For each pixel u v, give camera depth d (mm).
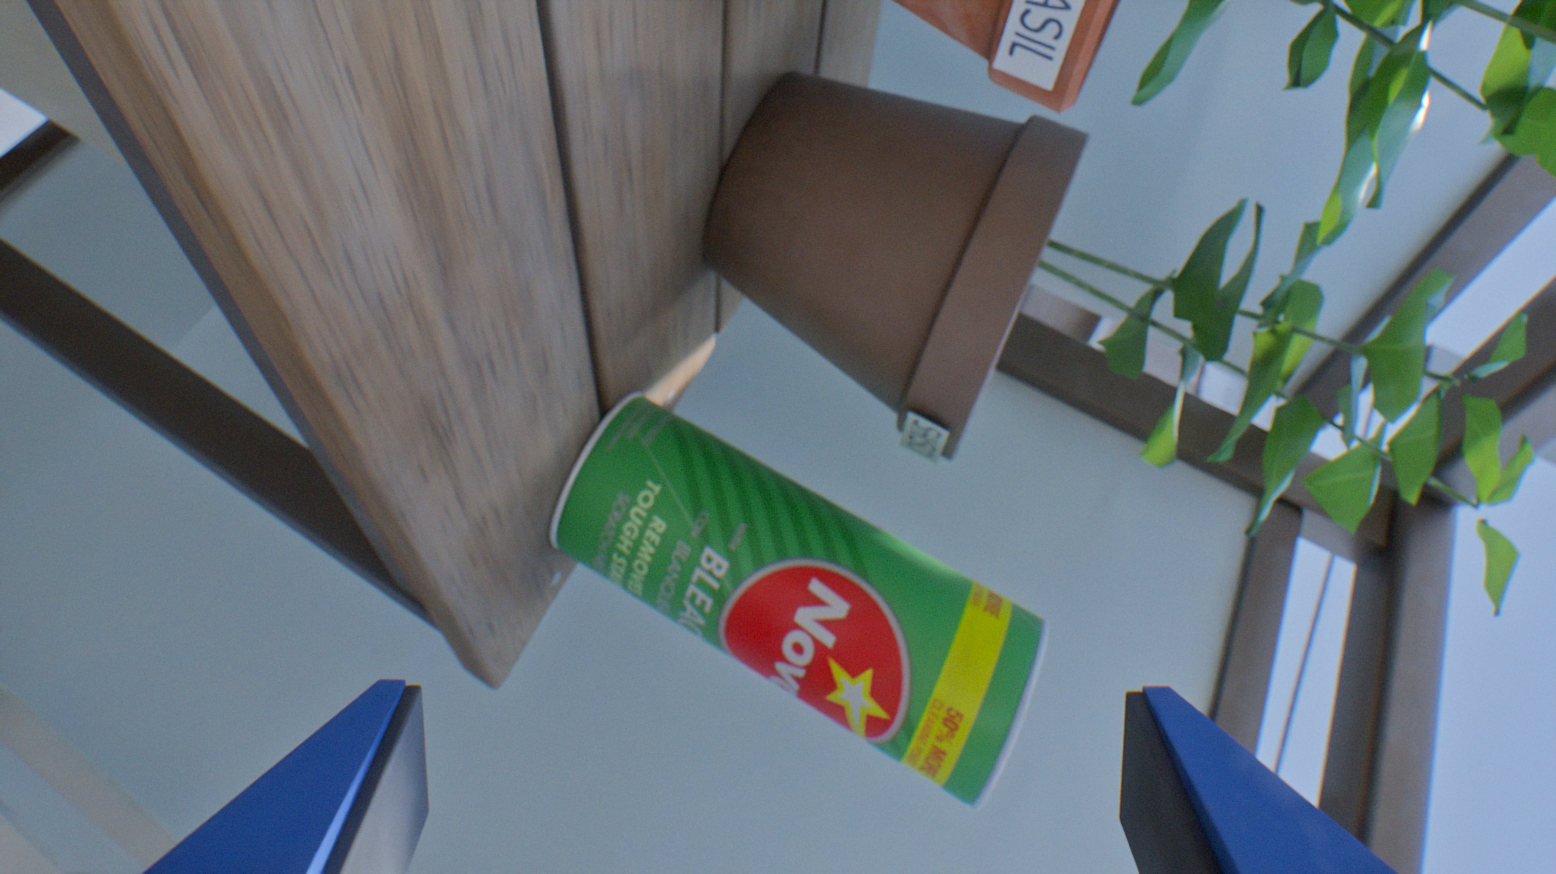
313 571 632
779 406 713
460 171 254
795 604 384
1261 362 401
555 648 610
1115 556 655
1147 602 638
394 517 296
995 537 661
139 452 675
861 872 544
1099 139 643
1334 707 625
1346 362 644
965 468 689
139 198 803
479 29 239
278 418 694
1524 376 569
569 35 278
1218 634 627
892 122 440
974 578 644
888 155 426
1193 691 606
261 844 102
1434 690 583
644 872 541
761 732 585
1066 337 736
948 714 364
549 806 558
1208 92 581
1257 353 405
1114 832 559
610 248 363
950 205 407
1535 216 517
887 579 389
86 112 408
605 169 333
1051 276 748
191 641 604
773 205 432
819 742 583
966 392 390
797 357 738
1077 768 579
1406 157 544
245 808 106
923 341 400
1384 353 383
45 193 803
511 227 290
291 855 101
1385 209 571
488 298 293
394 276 245
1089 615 632
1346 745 590
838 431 703
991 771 359
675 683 600
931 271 400
